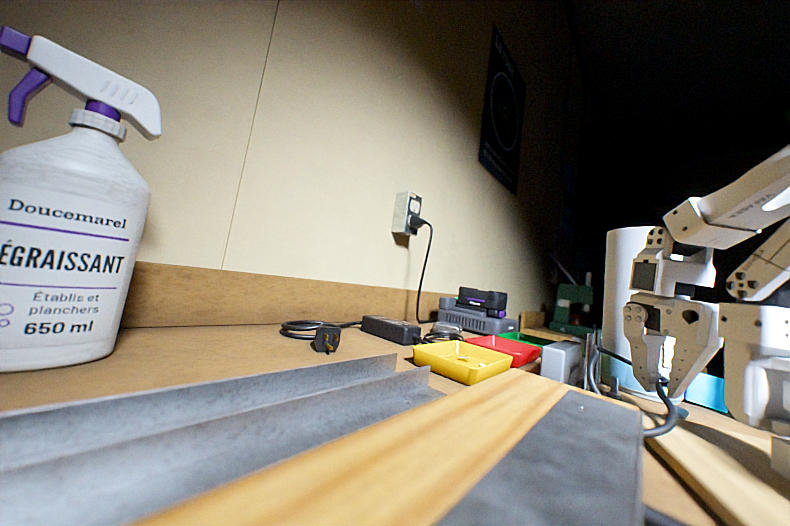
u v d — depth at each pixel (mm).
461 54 946
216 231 426
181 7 387
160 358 261
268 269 486
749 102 2951
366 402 221
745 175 225
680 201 3945
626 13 2245
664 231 284
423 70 794
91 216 222
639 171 4676
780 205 225
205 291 393
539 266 1700
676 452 198
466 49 970
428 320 744
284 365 289
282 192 500
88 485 111
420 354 345
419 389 271
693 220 257
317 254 557
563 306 1491
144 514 107
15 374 197
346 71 596
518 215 1403
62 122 312
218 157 425
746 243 3785
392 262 721
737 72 2624
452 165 924
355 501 83
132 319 338
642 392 351
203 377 235
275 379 213
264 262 480
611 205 2797
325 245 570
